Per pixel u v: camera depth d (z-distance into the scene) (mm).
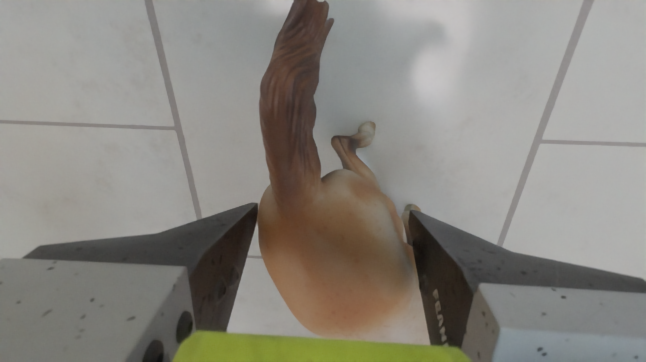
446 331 84
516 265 79
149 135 232
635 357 59
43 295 63
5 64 215
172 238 88
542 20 179
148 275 68
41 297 62
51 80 217
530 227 246
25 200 271
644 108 198
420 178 233
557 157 217
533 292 67
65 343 54
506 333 59
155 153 239
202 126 225
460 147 219
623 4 173
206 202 258
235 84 209
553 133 209
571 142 211
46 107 228
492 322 61
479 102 203
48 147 244
